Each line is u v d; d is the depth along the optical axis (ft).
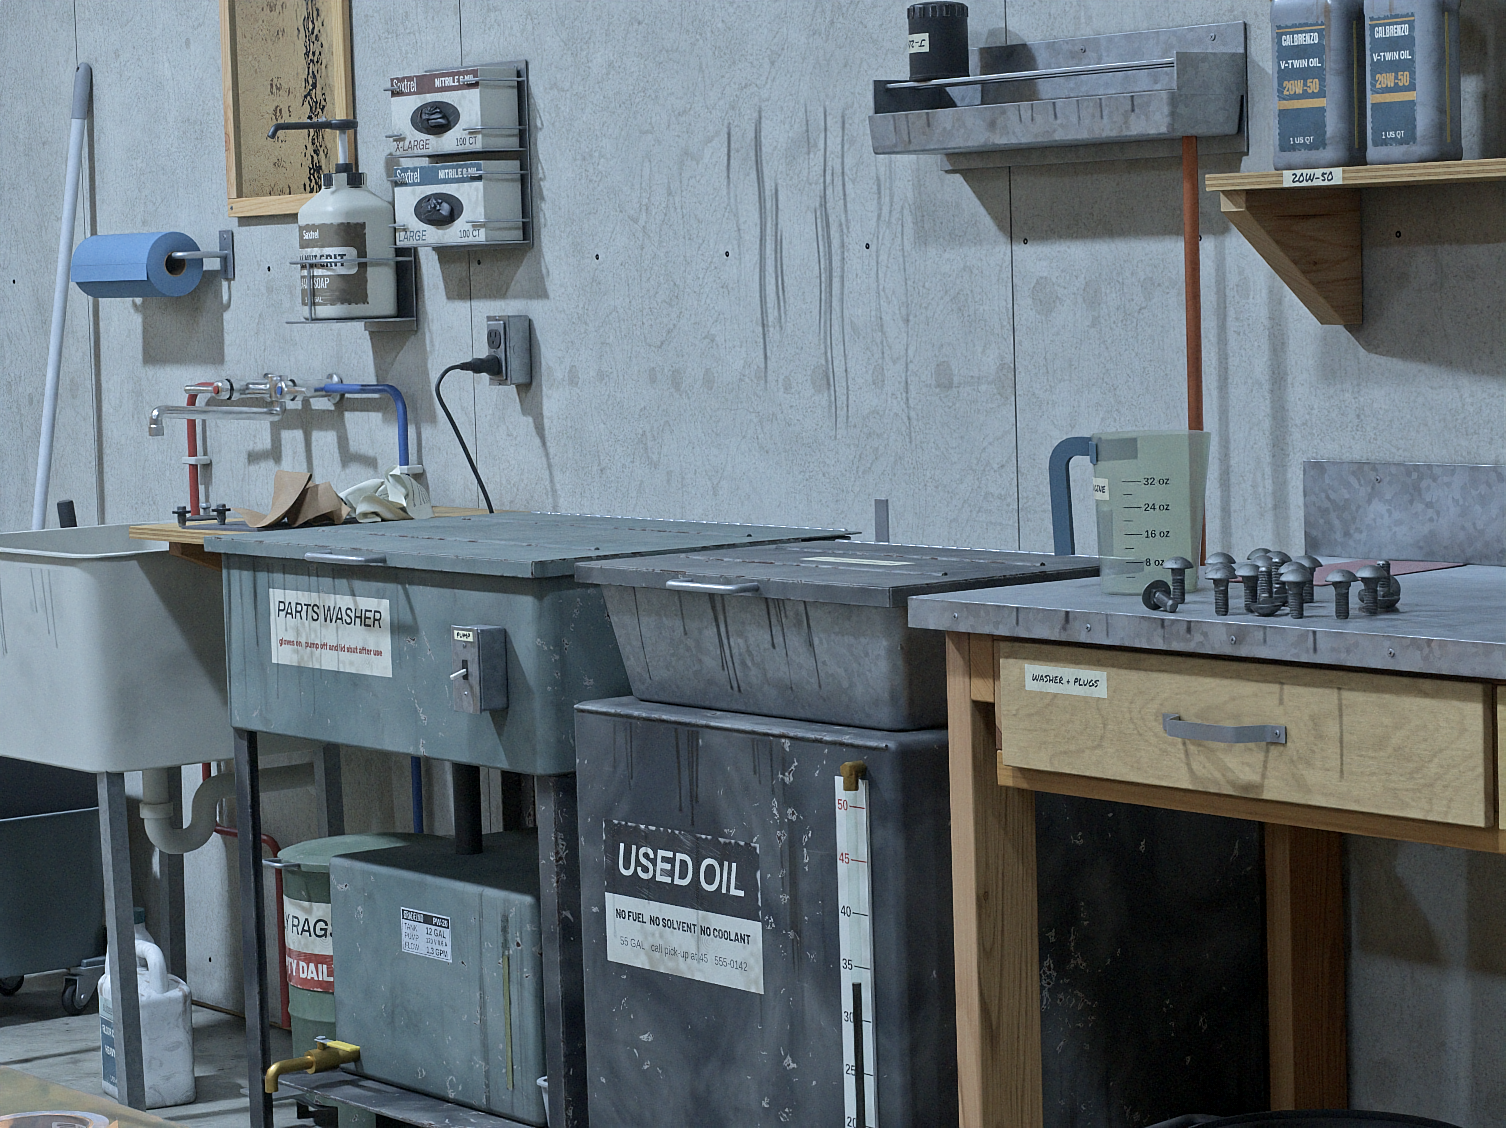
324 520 17.413
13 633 18.463
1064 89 14.747
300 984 17.806
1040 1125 12.933
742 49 16.400
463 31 18.135
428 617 15.281
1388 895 13.717
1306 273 13.397
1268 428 14.025
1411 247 13.393
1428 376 13.374
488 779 18.460
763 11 16.262
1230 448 14.192
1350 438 13.697
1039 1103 12.926
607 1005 14.409
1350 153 12.950
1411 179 12.473
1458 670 10.759
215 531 17.213
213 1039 20.111
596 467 17.520
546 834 14.784
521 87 17.747
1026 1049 12.876
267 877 20.269
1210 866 13.896
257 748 16.785
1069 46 14.706
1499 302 13.087
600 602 14.810
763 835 13.538
